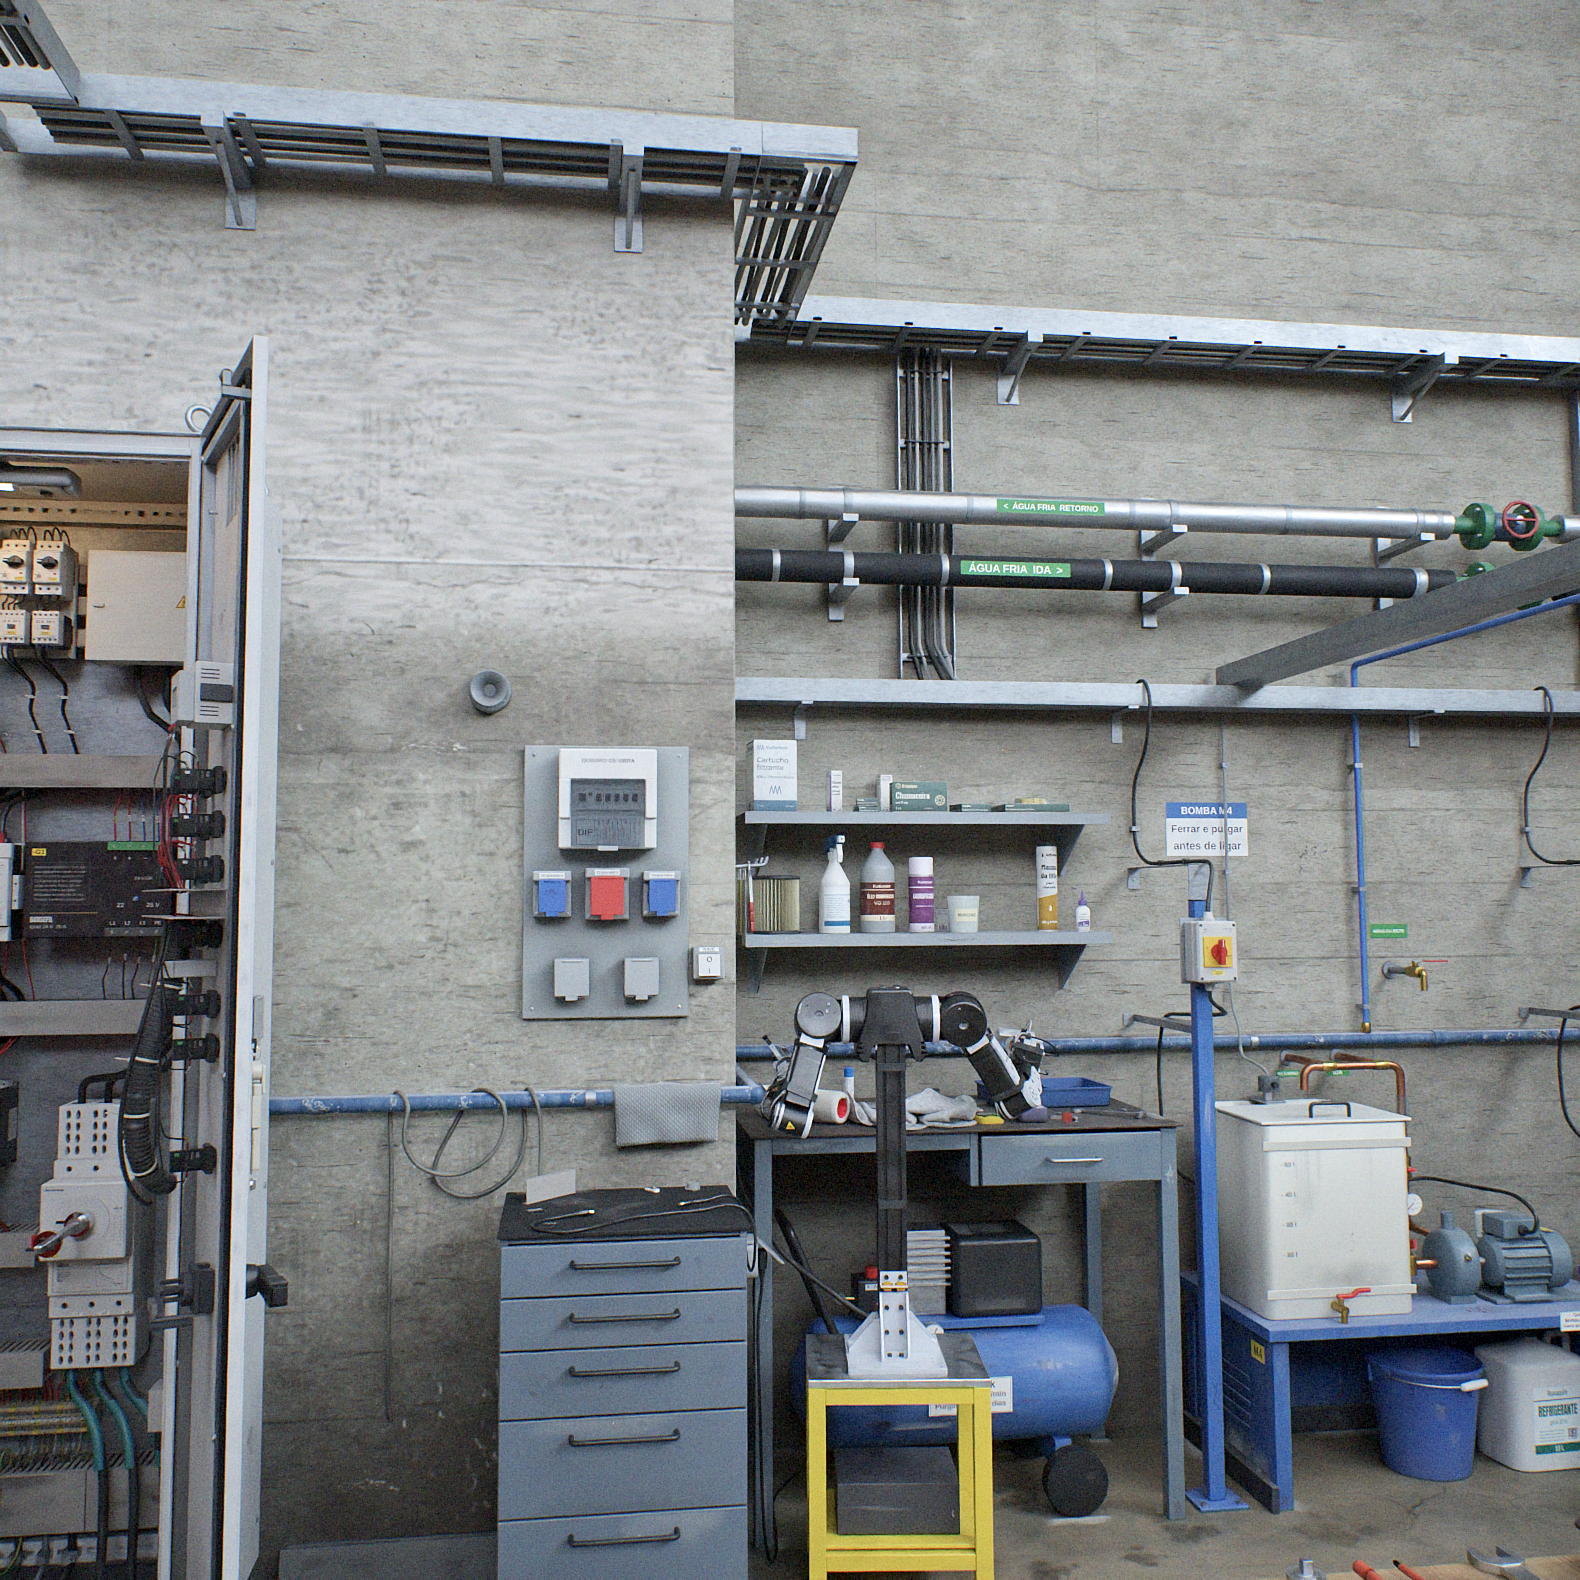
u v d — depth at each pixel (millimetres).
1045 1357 3518
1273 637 4257
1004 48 4279
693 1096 3013
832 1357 3103
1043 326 3983
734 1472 2575
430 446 3097
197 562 2402
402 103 2913
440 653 3066
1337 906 4220
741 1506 2575
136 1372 2722
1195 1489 3569
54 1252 2379
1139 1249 4055
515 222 3161
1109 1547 3272
